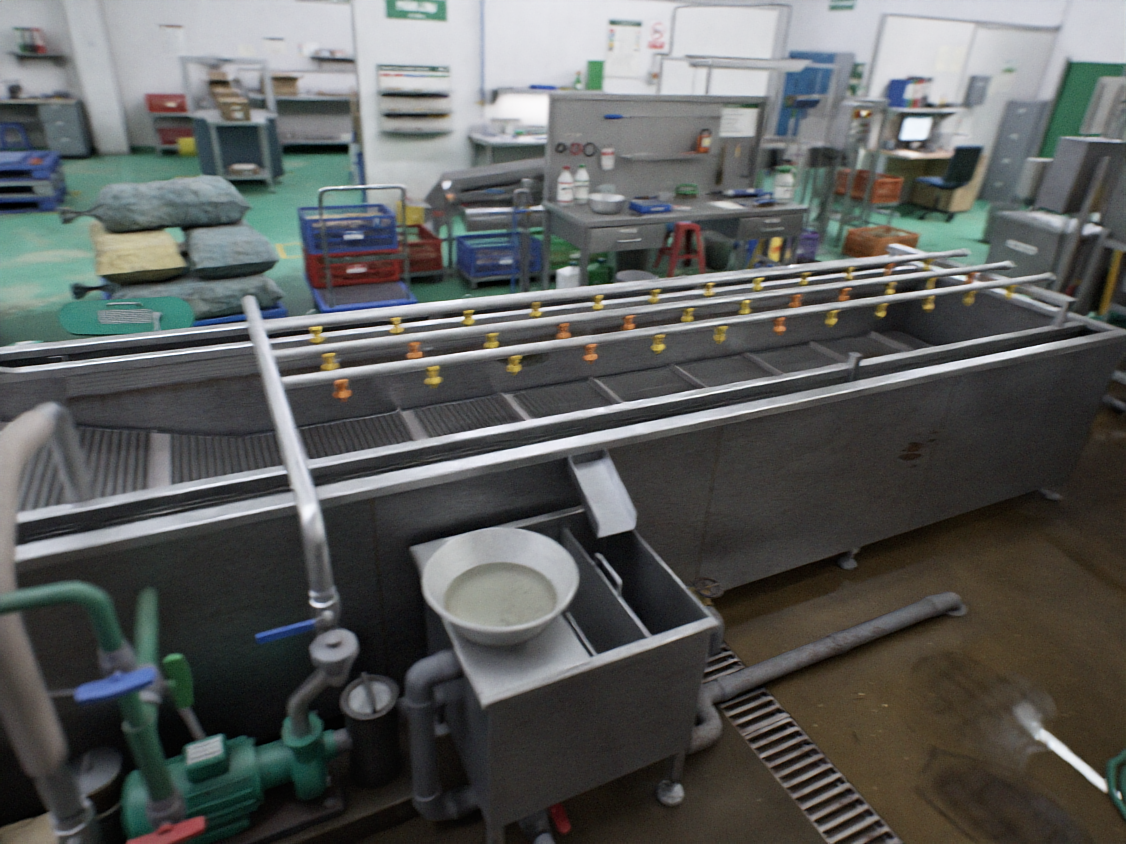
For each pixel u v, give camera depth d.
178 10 10.276
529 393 3.017
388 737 1.771
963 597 2.706
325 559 1.407
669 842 1.824
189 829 1.329
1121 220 3.952
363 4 6.740
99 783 1.566
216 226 4.769
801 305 3.552
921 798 1.964
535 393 3.021
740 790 1.960
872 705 2.237
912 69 8.940
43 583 1.485
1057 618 2.627
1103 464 3.659
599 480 1.959
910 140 9.190
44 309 4.904
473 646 1.522
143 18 10.146
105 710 1.676
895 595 2.698
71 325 2.555
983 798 1.972
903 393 2.481
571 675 1.472
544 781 1.630
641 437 2.026
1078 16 9.482
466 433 1.995
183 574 1.612
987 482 3.002
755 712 2.228
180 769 1.623
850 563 2.830
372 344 2.149
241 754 1.663
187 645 1.695
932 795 1.973
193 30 10.449
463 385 2.919
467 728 1.659
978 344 2.818
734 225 4.713
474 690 1.436
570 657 1.507
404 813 1.823
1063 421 3.057
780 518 2.487
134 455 2.288
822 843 1.839
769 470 2.348
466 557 1.696
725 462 2.238
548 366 3.058
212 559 1.627
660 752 1.791
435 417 2.791
